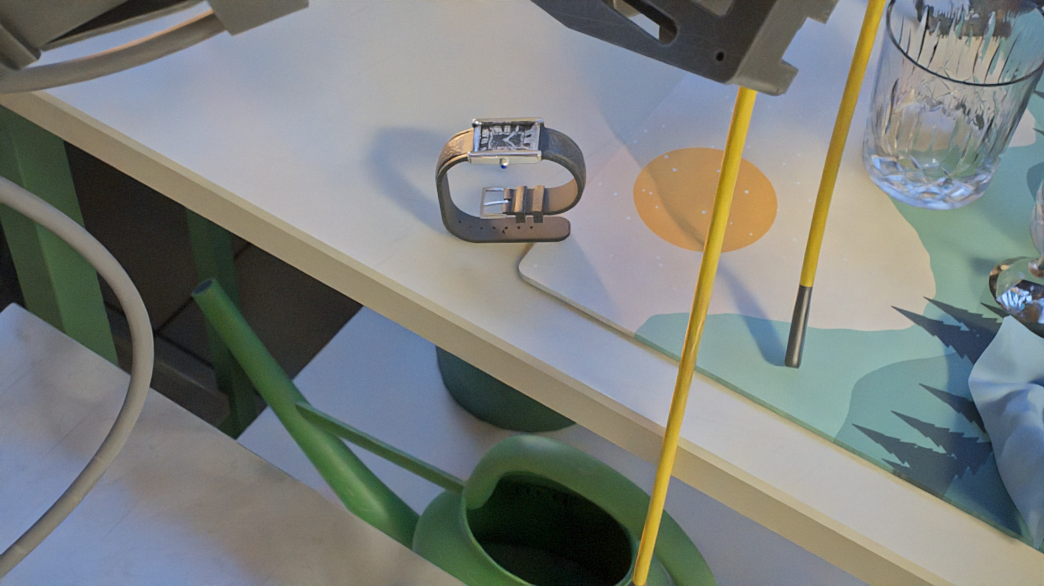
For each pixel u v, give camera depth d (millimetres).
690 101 855
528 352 753
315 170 820
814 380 744
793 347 736
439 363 1462
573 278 777
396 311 789
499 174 823
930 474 714
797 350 736
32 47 418
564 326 764
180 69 862
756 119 849
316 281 1877
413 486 1404
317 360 1484
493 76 868
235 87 855
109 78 856
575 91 863
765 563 1369
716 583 1084
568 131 845
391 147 832
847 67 877
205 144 829
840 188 820
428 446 1430
